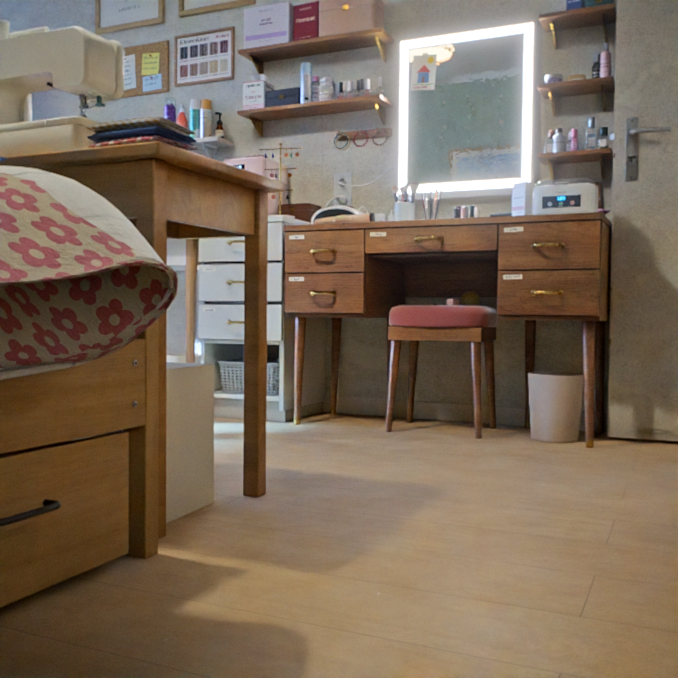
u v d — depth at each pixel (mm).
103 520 1242
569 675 923
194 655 966
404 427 2908
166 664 941
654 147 2583
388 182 3190
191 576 1254
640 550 1416
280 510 1675
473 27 3025
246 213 1735
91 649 980
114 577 1245
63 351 1030
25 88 1757
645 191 2596
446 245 2626
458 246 2608
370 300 2815
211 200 1607
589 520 1620
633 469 2160
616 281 2637
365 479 1995
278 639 1016
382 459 2270
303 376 3125
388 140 3185
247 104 3313
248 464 1795
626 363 2633
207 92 3546
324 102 3137
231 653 973
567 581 1248
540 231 2494
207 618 1083
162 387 1452
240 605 1132
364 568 1301
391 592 1191
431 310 2701
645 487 1936
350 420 3082
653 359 2603
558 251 2472
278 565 1312
